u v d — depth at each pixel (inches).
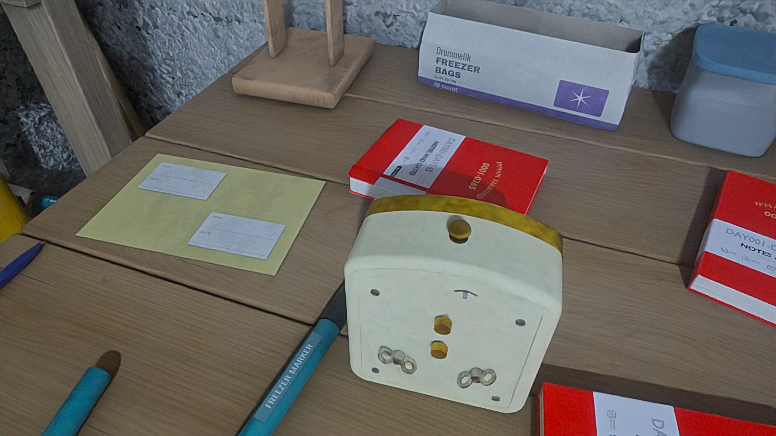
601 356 12.44
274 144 18.94
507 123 20.40
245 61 24.04
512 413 11.30
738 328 13.15
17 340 12.42
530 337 9.21
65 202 16.26
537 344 9.22
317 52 22.94
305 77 21.12
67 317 12.96
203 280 13.97
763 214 15.49
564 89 19.86
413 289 9.12
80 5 31.68
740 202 15.90
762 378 12.08
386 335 10.30
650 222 16.15
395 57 24.71
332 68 21.79
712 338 12.90
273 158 18.28
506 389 10.54
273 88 20.74
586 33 20.75
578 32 20.87
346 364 12.13
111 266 14.28
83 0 31.30
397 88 22.38
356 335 10.48
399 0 24.42
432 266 8.59
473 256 8.66
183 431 10.84
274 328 12.85
